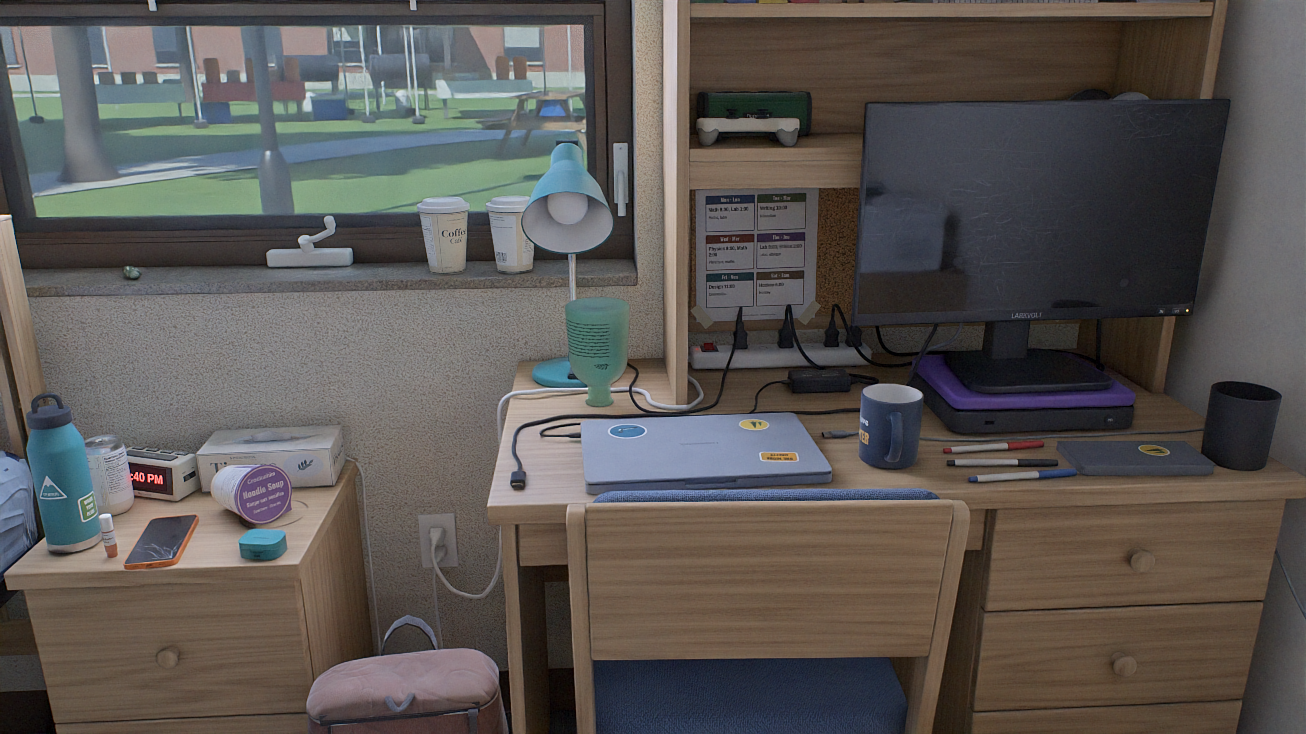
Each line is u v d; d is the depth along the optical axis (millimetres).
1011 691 1371
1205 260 1567
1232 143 1494
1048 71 1675
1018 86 1680
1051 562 1310
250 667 1509
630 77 1757
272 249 1800
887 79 1662
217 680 1512
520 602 1317
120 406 1767
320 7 1694
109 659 1489
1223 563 1328
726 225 1715
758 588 1150
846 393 1607
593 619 1169
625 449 1336
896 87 1667
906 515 1104
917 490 1123
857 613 1170
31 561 1451
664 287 1723
